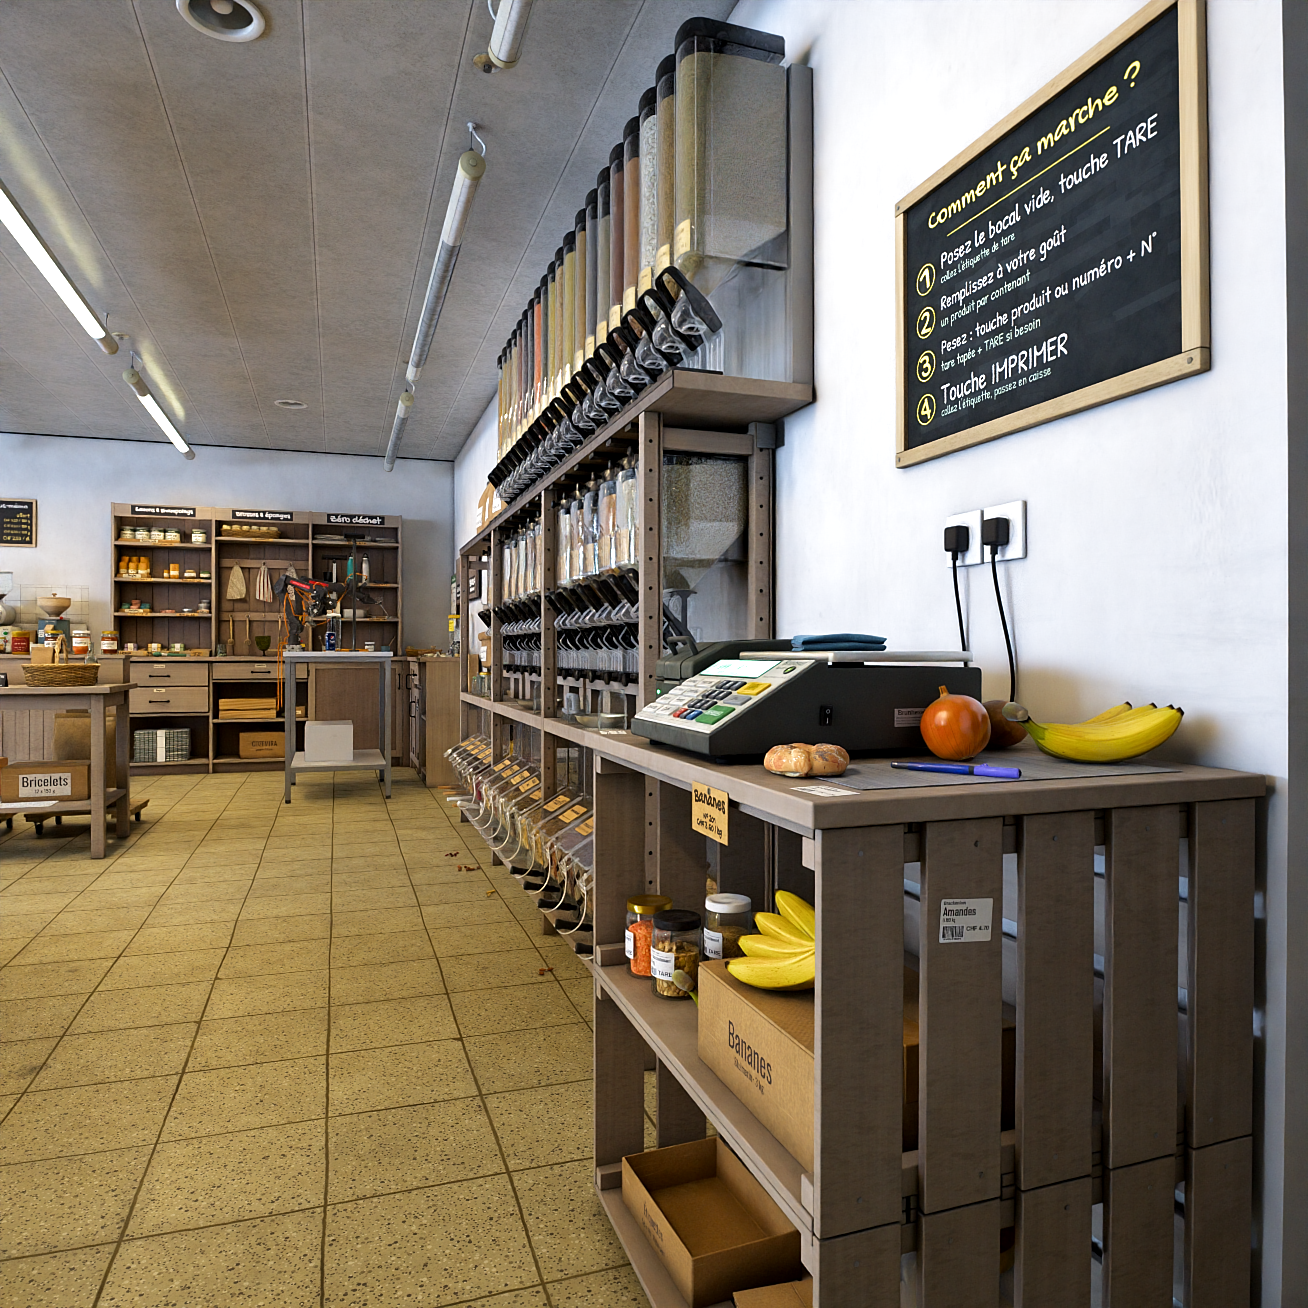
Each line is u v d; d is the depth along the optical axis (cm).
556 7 231.0
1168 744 110.3
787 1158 91.3
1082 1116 89.8
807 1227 82.3
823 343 189.2
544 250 372.7
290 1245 139.1
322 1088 190.2
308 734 572.0
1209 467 105.1
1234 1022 96.5
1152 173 111.2
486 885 358.4
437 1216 146.7
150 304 428.6
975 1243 85.6
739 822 158.3
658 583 200.4
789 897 109.6
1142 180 112.6
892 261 165.5
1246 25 100.1
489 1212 147.9
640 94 267.7
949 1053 84.6
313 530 743.9
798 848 162.1
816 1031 80.8
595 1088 149.9
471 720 627.7
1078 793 88.5
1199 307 104.3
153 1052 206.7
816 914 80.9
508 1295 128.5
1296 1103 96.8
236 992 244.0
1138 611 114.6
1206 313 104.5
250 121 280.5
